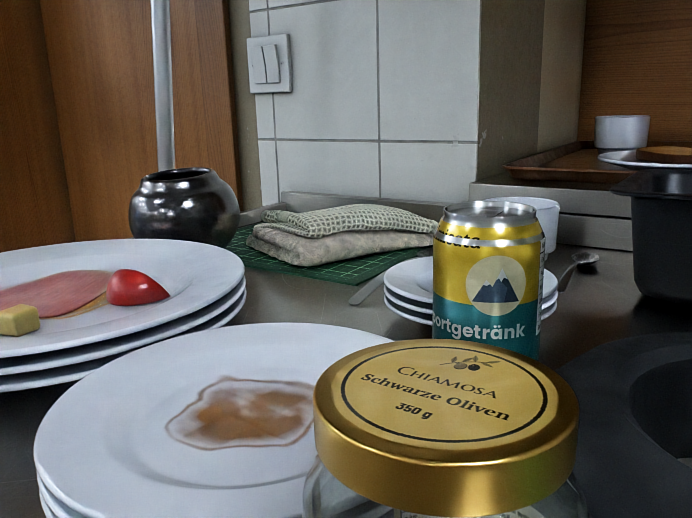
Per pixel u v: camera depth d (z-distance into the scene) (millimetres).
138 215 652
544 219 631
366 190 904
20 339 378
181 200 642
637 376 347
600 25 1125
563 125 1102
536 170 771
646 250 508
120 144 1611
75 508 224
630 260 655
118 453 268
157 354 361
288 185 991
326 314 523
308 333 384
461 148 801
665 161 751
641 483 249
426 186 844
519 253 335
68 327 433
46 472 244
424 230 734
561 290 556
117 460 260
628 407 313
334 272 639
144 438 290
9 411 374
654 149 811
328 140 924
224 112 1024
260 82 959
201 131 1419
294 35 915
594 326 476
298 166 970
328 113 912
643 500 242
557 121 1069
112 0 1496
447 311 358
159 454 276
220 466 265
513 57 857
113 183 1669
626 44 1107
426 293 463
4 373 350
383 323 498
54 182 1800
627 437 279
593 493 259
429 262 546
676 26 1056
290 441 282
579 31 1112
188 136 1449
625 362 353
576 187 714
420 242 726
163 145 772
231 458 271
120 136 1603
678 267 495
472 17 752
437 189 835
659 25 1071
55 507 238
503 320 344
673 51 1068
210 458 271
